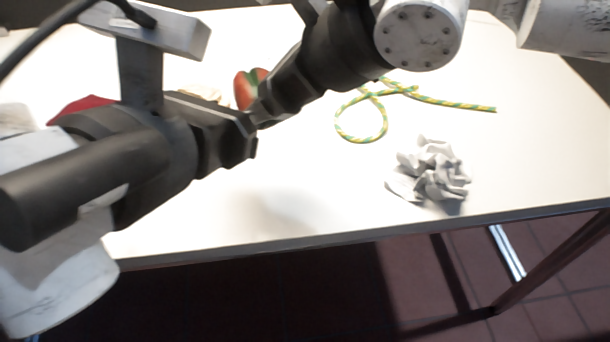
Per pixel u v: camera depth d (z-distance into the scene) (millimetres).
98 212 210
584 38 250
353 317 1199
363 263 1318
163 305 1233
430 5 243
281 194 613
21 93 798
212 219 585
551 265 899
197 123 307
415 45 273
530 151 665
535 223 1408
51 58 882
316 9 348
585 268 1286
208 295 1253
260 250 581
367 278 1283
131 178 196
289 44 896
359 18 313
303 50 363
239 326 1187
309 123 720
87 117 228
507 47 879
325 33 337
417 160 628
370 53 321
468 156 660
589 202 605
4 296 174
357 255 1339
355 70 342
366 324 1184
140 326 1189
